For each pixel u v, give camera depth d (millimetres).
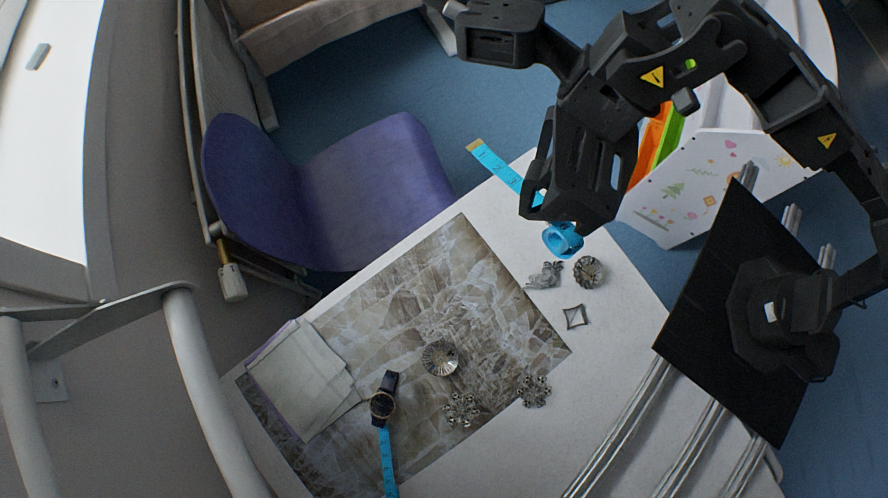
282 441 520
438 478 519
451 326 578
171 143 725
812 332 422
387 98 1653
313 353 542
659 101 182
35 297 249
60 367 251
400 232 1035
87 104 402
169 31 844
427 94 1665
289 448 518
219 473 446
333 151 1093
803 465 1275
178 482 354
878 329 1464
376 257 1018
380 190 1069
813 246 1572
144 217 539
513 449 534
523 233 618
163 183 642
